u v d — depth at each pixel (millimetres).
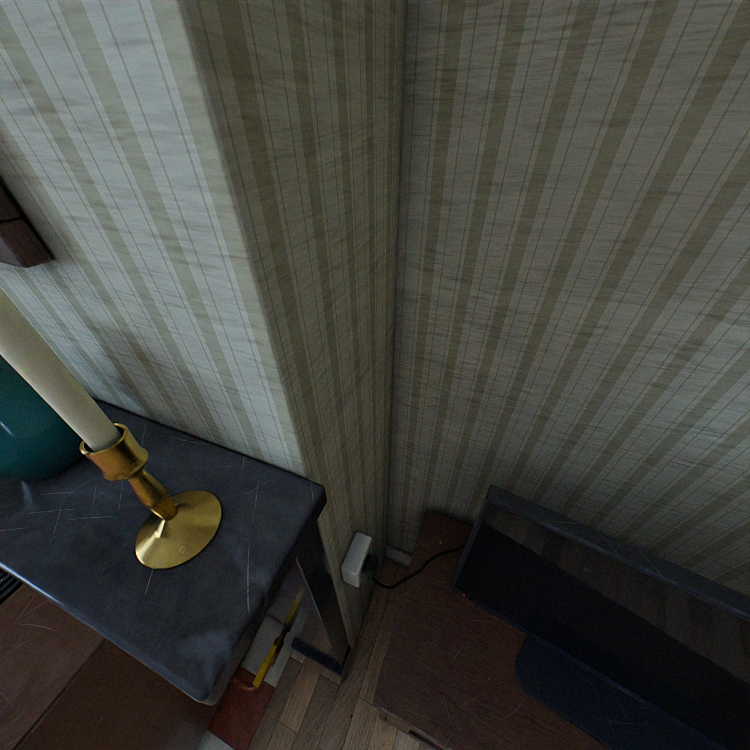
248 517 377
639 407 556
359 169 356
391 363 689
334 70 276
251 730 1000
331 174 308
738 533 637
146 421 496
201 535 354
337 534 614
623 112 360
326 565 595
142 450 292
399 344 670
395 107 406
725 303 427
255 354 302
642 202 397
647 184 386
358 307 446
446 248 517
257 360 307
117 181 238
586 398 583
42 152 249
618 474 659
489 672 711
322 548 550
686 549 712
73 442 413
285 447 393
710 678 490
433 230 507
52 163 252
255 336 286
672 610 447
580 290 481
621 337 499
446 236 506
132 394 472
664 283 438
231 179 205
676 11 311
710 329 450
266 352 294
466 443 774
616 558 443
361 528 798
